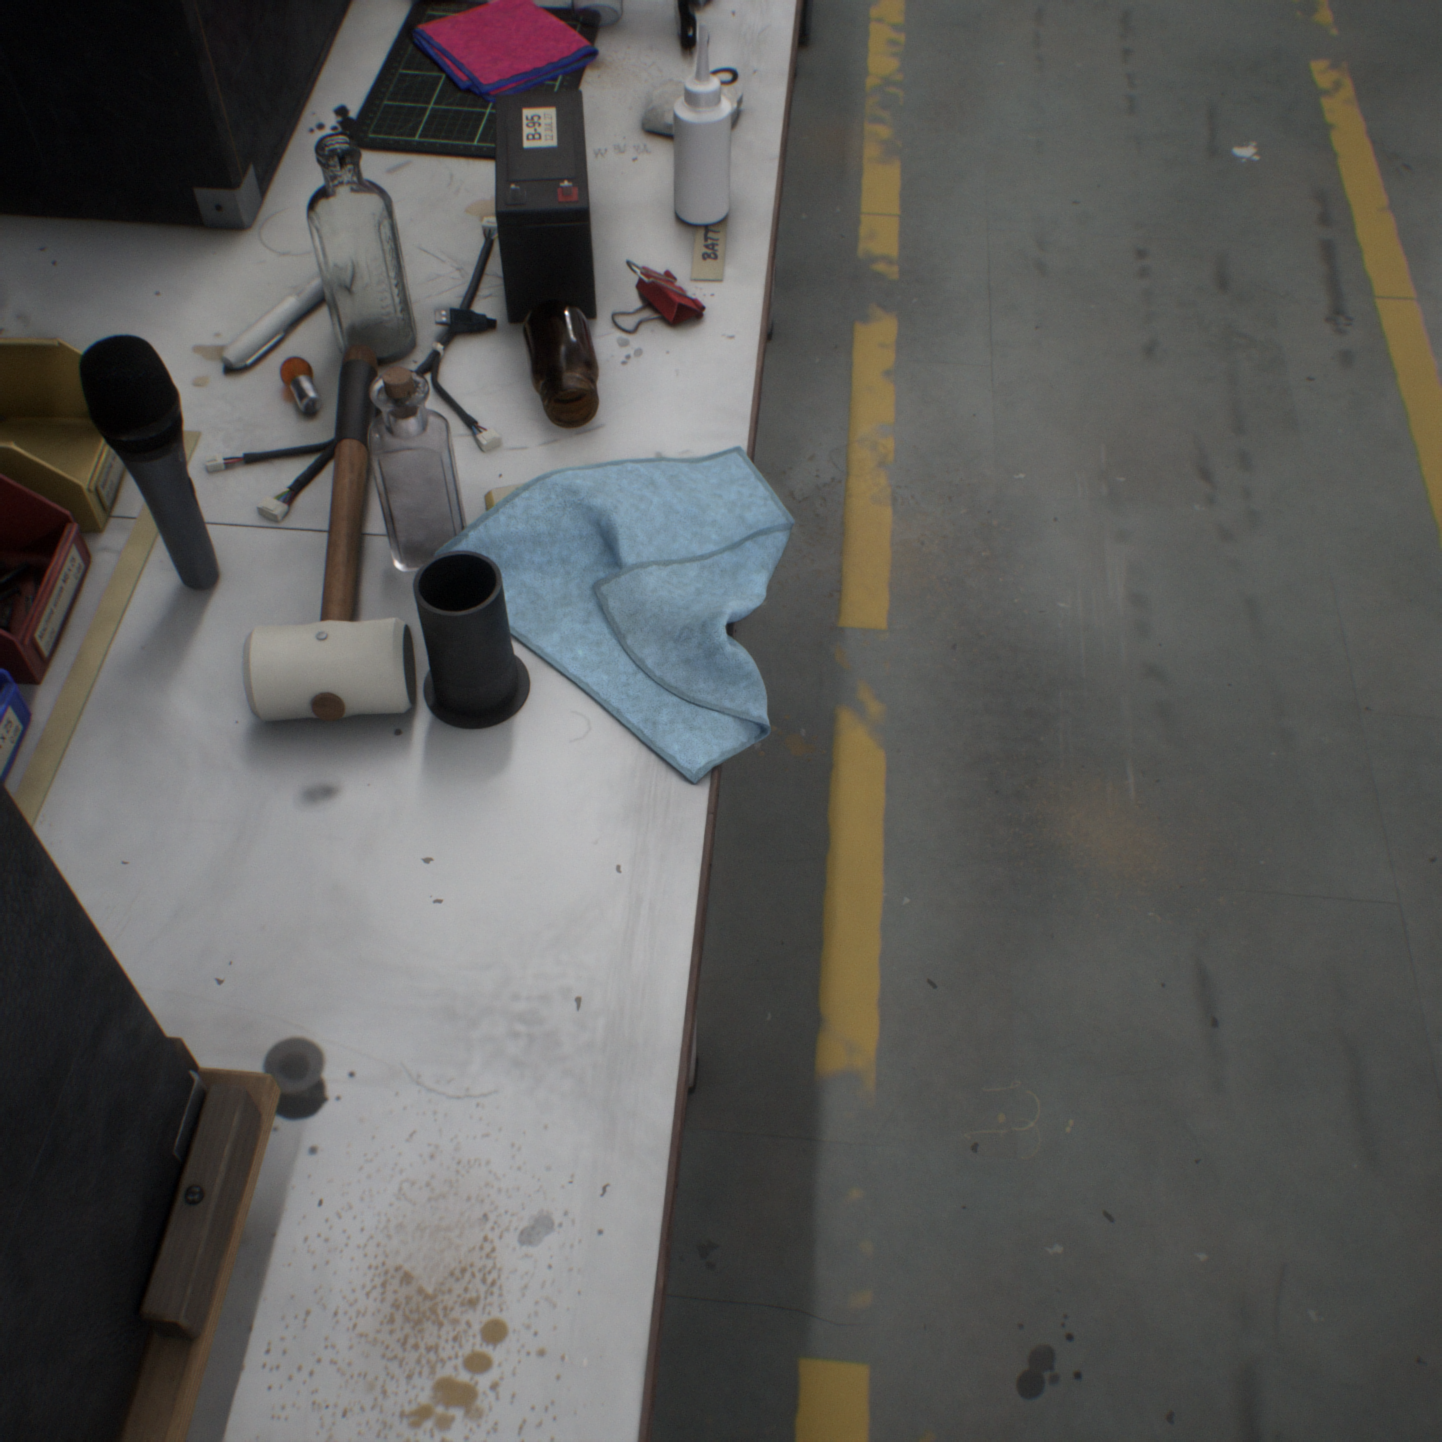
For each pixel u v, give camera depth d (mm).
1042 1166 1548
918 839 1786
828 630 1981
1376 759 1851
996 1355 1438
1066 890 1743
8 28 1058
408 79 1297
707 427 1037
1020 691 1918
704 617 893
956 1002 1659
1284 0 2935
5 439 1027
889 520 2100
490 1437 654
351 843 837
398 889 819
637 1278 694
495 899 815
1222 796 1820
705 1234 1508
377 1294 691
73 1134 533
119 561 964
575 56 1302
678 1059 759
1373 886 1744
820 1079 1606
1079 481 2144
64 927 514
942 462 2169
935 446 2189
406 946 798
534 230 1043
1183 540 2074
